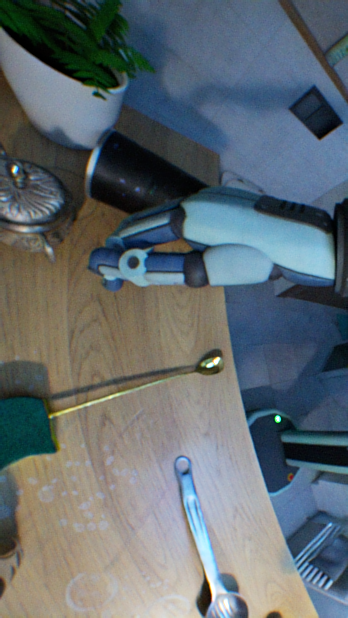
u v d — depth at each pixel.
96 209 0.176
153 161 0.169
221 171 0.871
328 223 0.095
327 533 1.284
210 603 0.215
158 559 0.197
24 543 0.093
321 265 0.101
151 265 0.071
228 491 0.316
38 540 0.103
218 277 0.086
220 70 0.397
